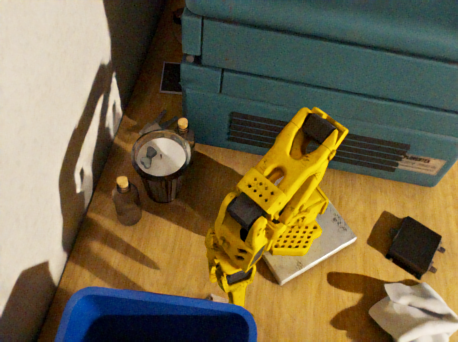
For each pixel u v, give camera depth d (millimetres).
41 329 616
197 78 651
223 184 757
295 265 672
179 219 716
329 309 655
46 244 583
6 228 473
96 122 692
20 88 452
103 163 761
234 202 498
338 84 619
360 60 580
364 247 713
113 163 764
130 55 808
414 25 540
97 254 674
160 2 958
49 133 536
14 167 468
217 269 550
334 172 788
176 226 709
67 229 648
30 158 499
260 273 677
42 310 608
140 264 670
